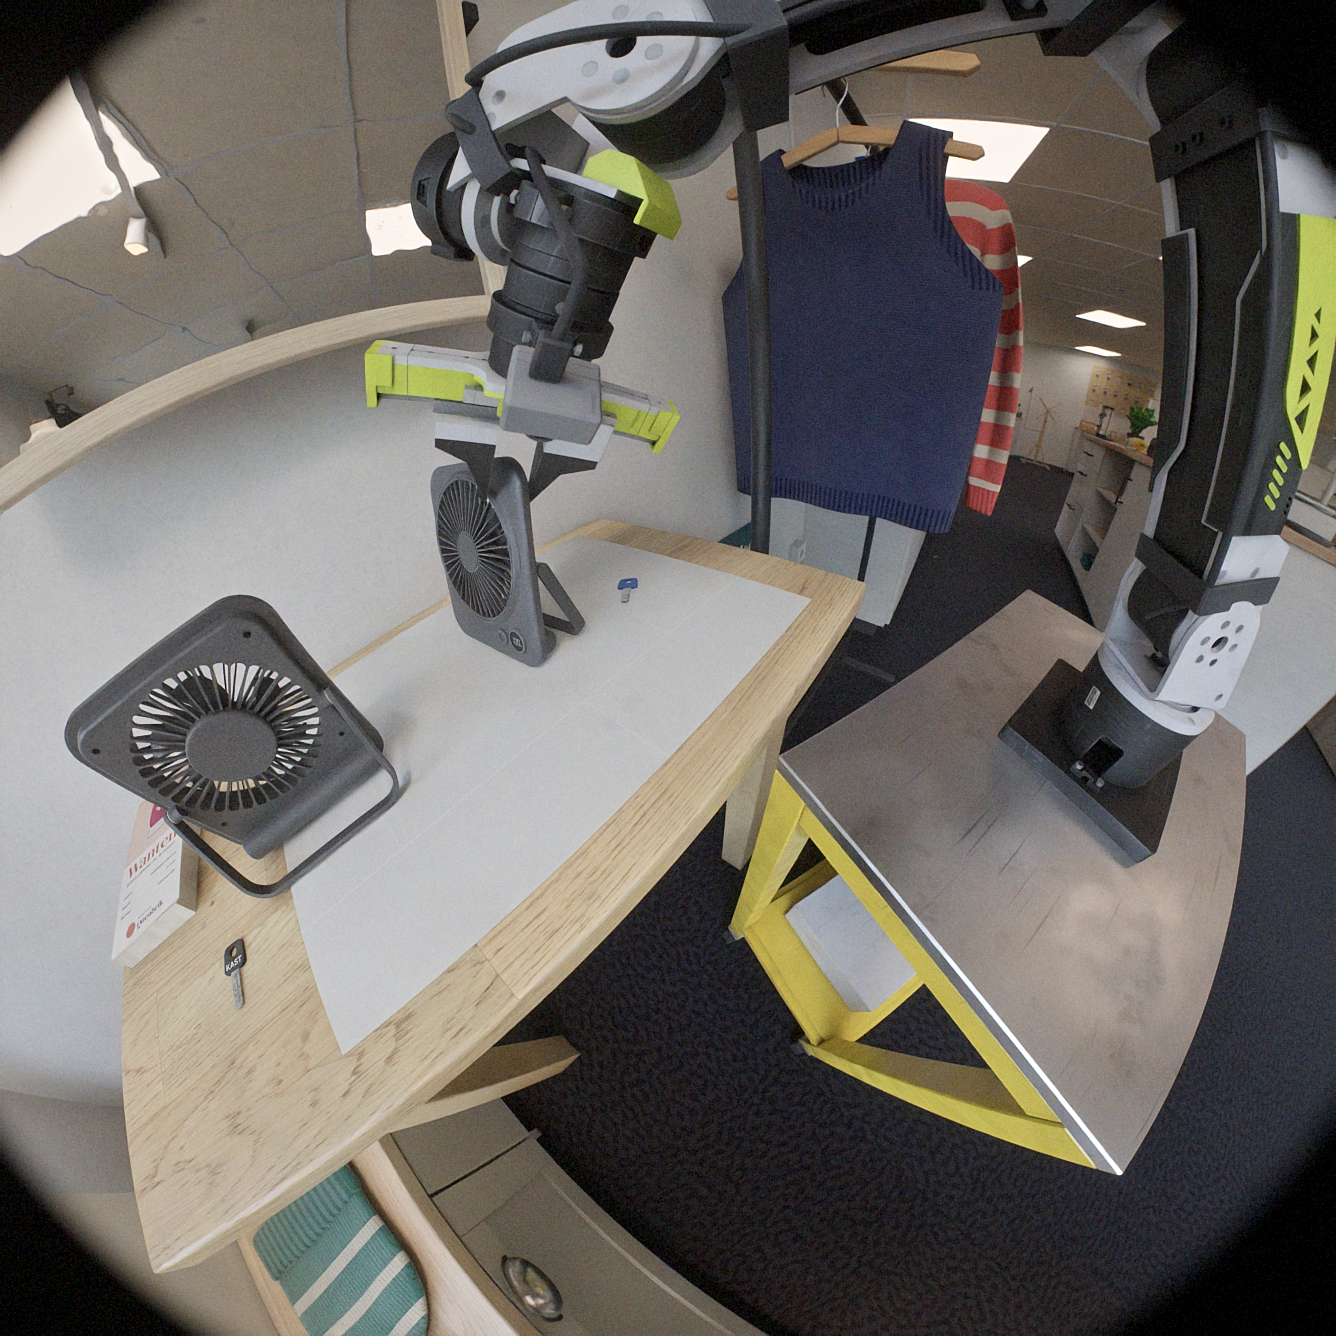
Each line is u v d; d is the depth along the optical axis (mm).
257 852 169
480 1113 351
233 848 187
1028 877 141
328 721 198
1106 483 1328
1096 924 107
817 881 619
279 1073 81
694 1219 270
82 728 68
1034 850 151
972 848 165
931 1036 462
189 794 127
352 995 124
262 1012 104
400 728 282
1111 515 1388
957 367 360
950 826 179
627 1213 284
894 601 1296
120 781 90
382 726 286
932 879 159
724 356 695
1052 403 3922
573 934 159
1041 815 165
